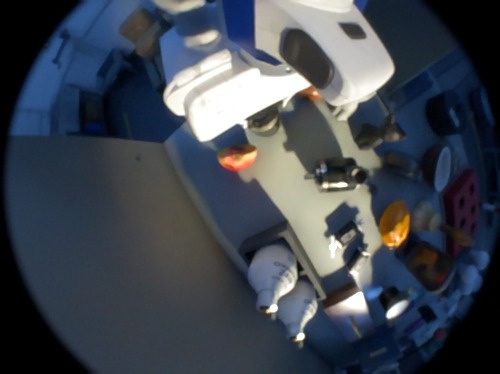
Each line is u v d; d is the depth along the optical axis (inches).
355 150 9.58
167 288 6.38
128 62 50.44
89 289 2.85
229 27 2.34
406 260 7.82
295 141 10.59
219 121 5.55
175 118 47.90
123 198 7.01
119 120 56.85
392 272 9.48
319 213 10.79
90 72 36.56
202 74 3.56
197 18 9.45
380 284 9.89
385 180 9.18
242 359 5.99
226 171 12.07
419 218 7.85
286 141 10.74
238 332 7.78
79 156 4.90
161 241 8.04
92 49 26.31
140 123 52.66
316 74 2.22
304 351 11.07
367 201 9.75
